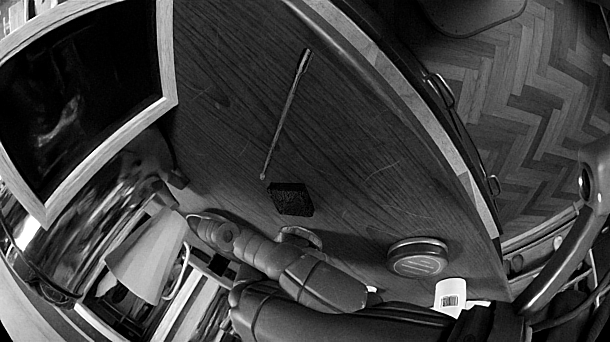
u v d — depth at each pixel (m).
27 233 0.075
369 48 0.337
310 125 0.170
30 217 0.083
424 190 0.170
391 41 0.446
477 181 0.482
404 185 0.174
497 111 0.815
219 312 1.895
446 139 0.444
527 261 1.049
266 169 0.214
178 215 0.408
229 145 0.217
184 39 0.156
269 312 0.066
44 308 0.701
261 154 0.209
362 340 0.051
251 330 0.064
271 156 0.201
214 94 0.183
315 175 0.202
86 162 0.114
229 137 0.210
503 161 0.941
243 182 0.249
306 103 0.160
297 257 0.084
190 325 1.652
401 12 0.752
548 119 0.671
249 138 0.201
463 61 0.765
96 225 0.156
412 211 0.189
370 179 0.183
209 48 0.155
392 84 0.420
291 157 0.198
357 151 0.170
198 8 0.134
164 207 0.413
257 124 0.188
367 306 0.065
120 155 0.189
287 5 0.119
